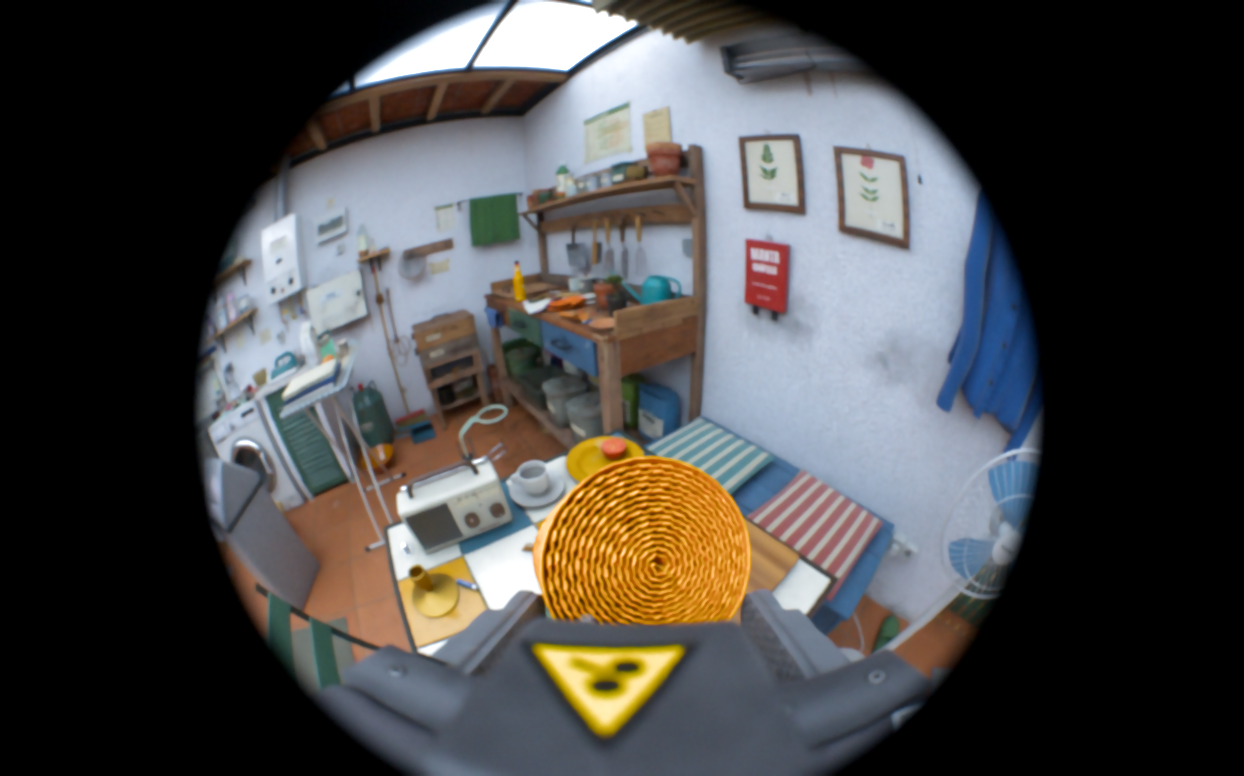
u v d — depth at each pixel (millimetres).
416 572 437
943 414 619
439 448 2089
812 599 421
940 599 376
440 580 481
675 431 1368
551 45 876
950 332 539
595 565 110
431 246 1970
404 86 793
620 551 117
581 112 1372
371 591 1060
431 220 1892
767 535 542
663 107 984
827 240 785
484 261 2298
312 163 993
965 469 561
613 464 124
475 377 2565
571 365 2178
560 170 1519
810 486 929
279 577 728
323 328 1559
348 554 1216
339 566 1131
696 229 1123
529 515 647
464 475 570
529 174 2086
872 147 490
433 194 1801
